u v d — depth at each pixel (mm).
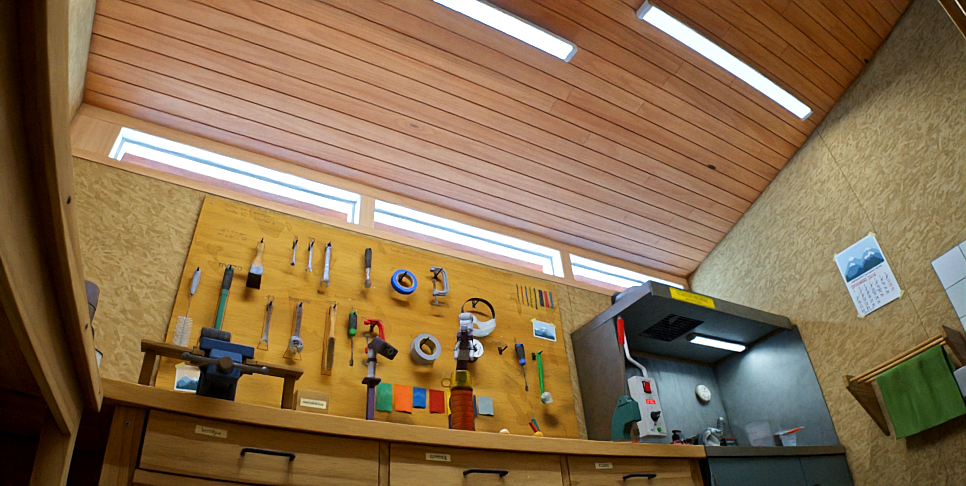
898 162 2383
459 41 2205
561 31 2256
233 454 1105
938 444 1880
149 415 1059
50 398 710
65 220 514
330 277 2170
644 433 2095
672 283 3388
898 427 2002
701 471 1805
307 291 2082
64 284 597
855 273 2468
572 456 1541
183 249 1933
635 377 2230
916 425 1928
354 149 2433
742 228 3185
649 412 2152
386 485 1237
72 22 1628
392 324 2190
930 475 1865
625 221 3040
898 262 2281
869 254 2423
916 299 2158
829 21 2436
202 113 2178
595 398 2394
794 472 1993
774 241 2958
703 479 1787
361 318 2134
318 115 2294
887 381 2105
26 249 484
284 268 2087
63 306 663
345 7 2028
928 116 2273
